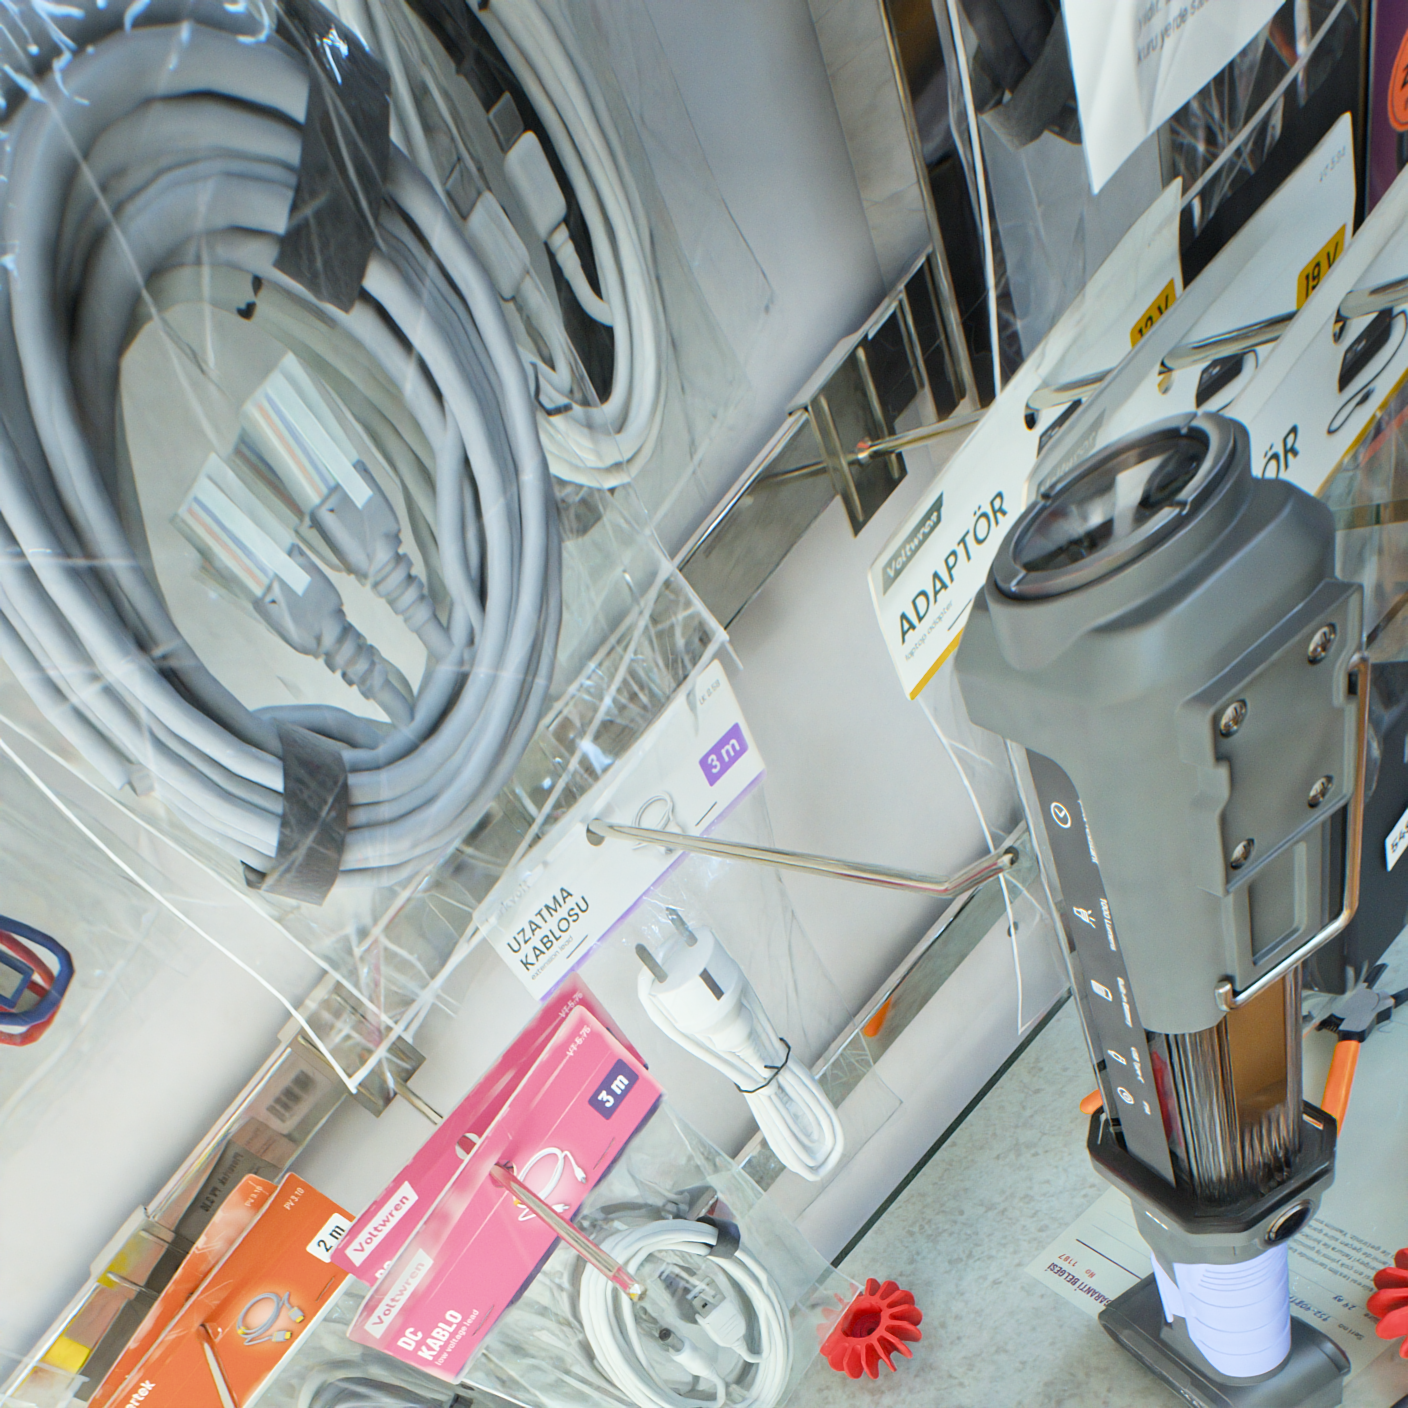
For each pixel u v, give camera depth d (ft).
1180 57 0.595
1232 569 0.419
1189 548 0.424
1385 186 0.873
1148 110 0.602
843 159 1.000
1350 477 1.641
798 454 1.061
